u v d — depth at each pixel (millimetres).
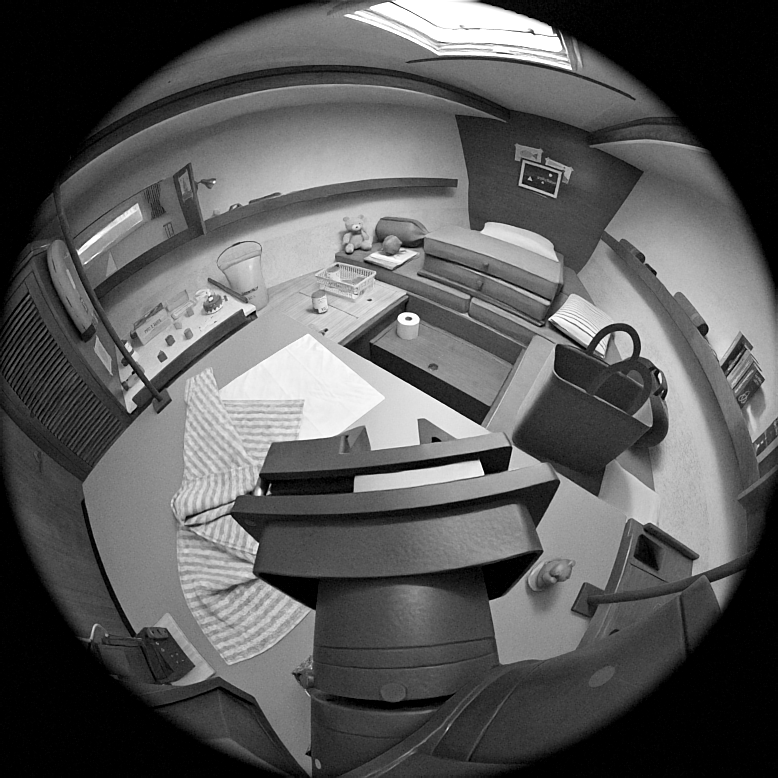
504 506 67
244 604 302
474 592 58
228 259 1303
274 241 1412
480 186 1741
